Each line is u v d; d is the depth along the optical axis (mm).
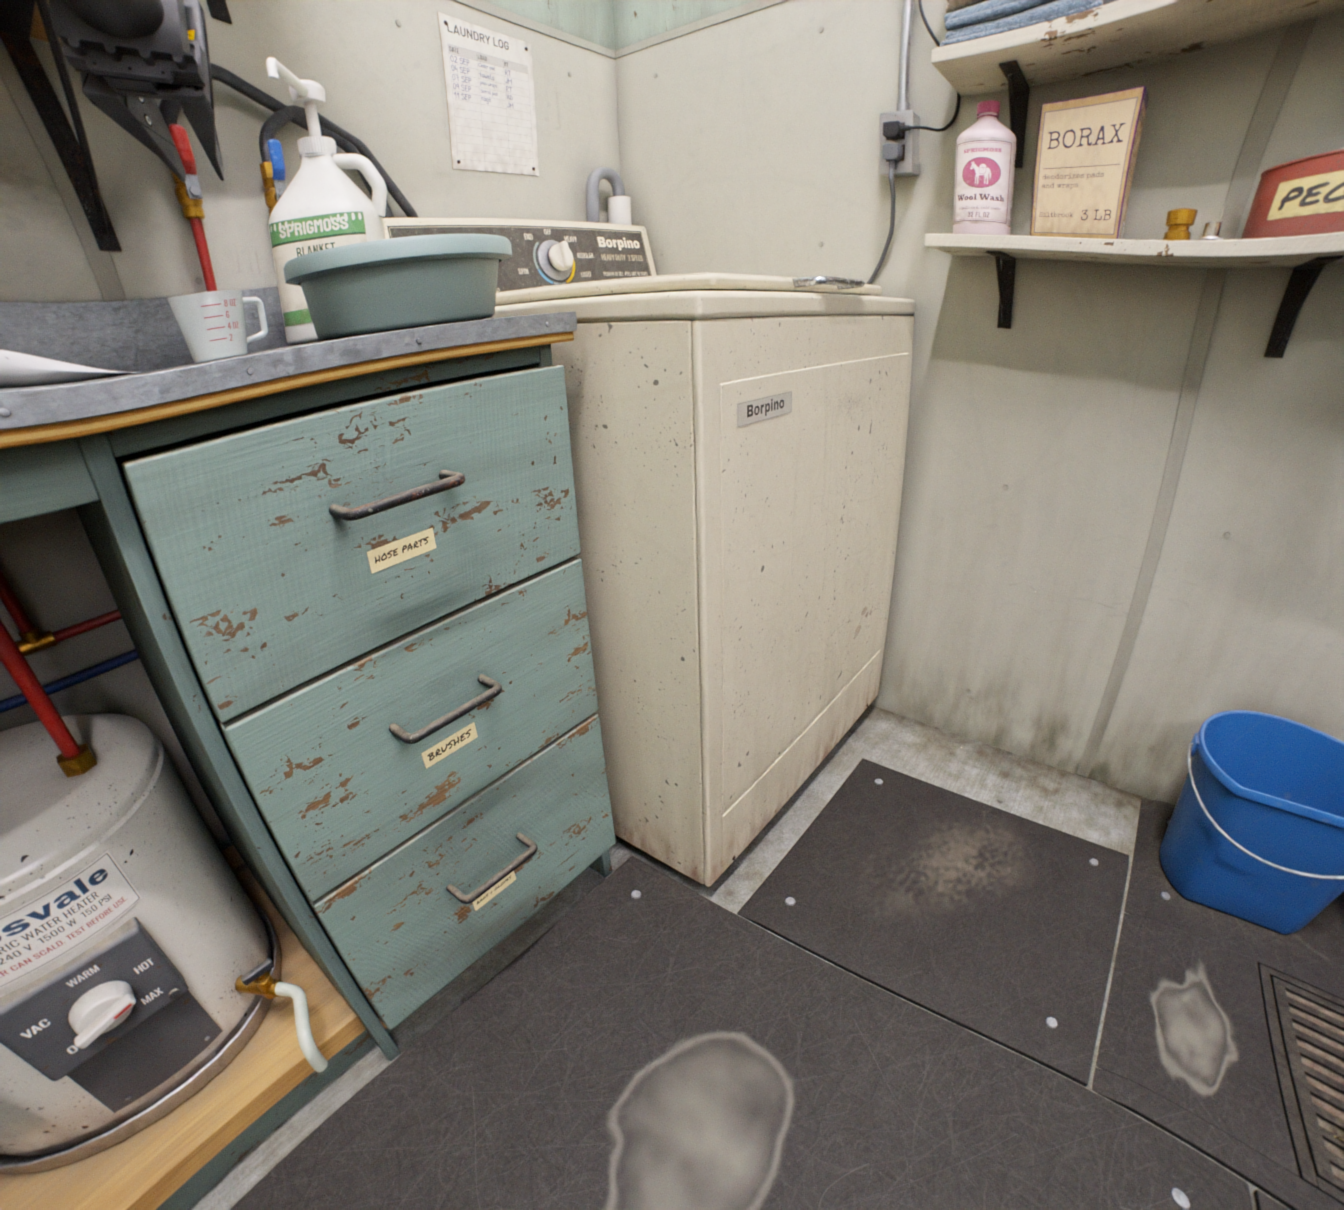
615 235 1291
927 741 1387
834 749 1381
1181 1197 582
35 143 618
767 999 854
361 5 823
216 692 480
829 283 795
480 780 763
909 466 1242
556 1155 657
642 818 1041
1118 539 1037
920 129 954
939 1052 755
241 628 488
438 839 728
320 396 512
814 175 1103
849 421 966
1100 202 758
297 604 526
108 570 620
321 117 802
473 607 695
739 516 778
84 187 653
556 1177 634
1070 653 1171
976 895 992
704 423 677
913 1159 636
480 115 1037
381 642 608
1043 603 1172
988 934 919
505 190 1141
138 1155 571
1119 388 942
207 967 630
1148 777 1145
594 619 912
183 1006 596
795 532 910
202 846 668
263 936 768
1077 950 869
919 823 1155
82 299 680
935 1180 614
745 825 1045
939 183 978
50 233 644
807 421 856
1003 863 1047
